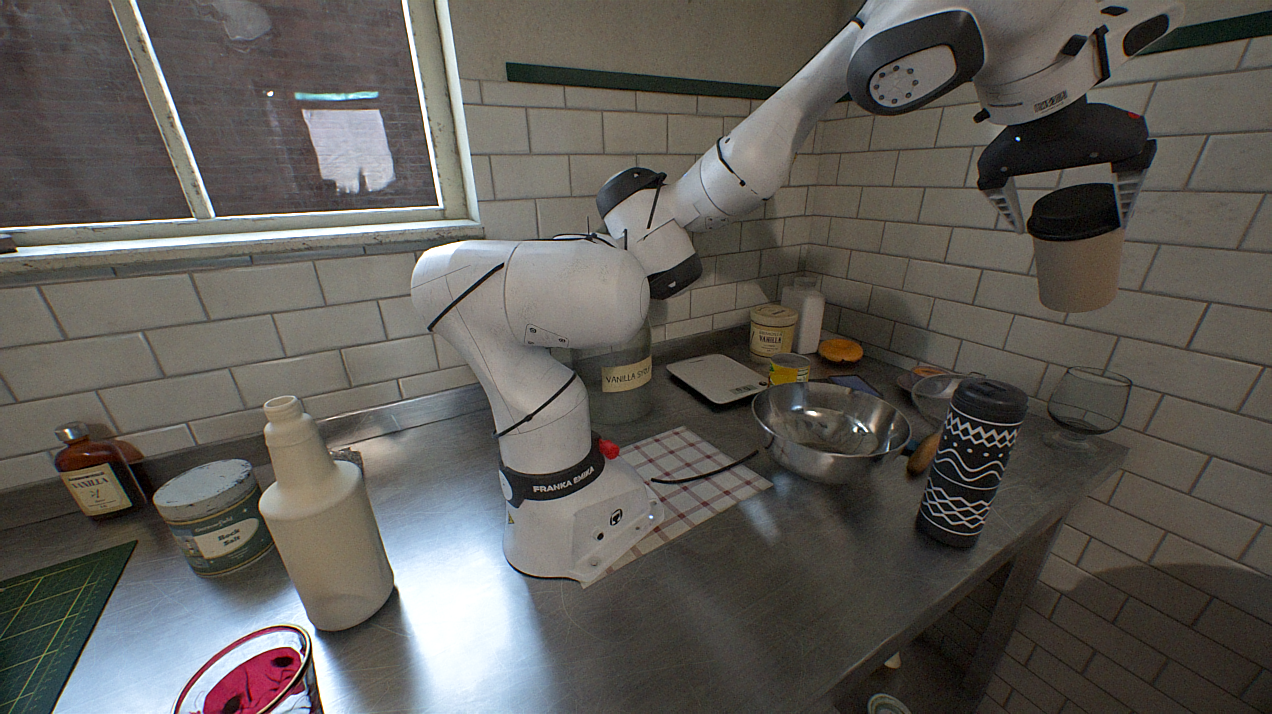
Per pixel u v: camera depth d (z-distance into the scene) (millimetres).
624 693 420
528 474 501
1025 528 600
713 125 991
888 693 1059
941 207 955
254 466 762
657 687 425
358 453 758
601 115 866
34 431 627
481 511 652
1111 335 770
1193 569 742
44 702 421
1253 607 695
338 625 471
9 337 586
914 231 1013
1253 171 613
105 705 420
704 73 943
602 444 569
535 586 531
